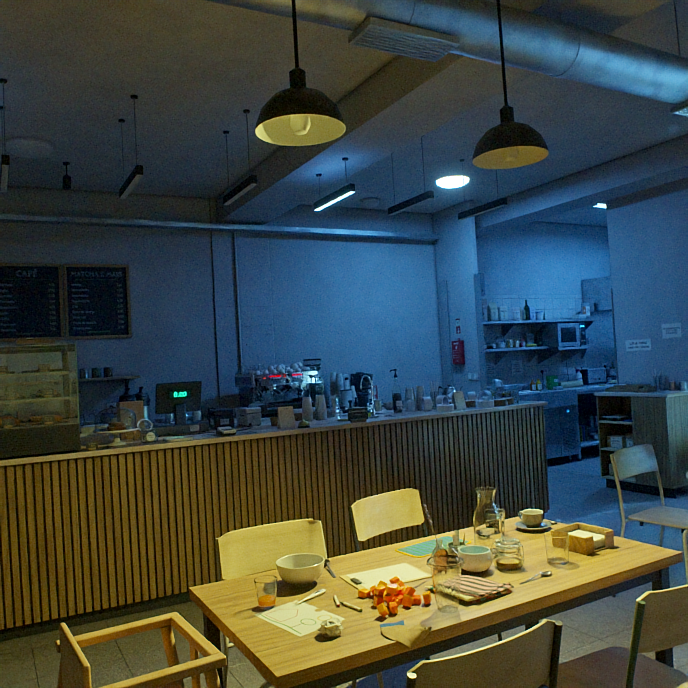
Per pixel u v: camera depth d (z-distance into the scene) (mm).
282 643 1578
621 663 1955
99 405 6133
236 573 2362
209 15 3217
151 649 3317
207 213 6726
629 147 5770
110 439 4296
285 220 7138
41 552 3570
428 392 7915
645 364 6474
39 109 4218
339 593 1903
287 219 7150
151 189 6278
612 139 5522
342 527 4455
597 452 8724
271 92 4196
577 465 7857
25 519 3561
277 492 4246
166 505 3907
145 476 3858
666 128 5296
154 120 4544
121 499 3787
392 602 1739
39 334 5909
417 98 3767
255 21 3303
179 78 3906
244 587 2000
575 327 8547
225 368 6718
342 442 4489
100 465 3742
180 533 3937
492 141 2185
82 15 3134
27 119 4368
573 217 8783
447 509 4891
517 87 4326
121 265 6276
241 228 6681
